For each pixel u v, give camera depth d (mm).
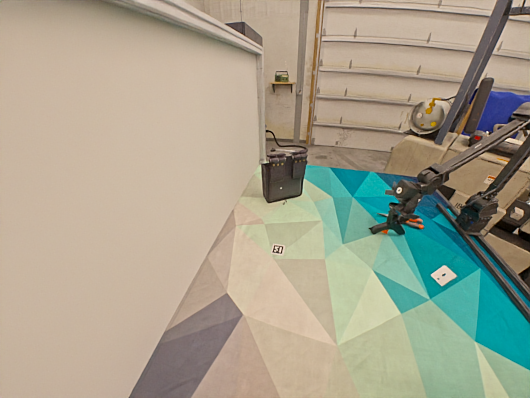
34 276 190
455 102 1132
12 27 141
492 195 617
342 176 1217
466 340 412
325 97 3302
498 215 1117
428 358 391
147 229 390
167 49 365
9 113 154
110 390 294
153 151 382
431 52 2532
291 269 645
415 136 1511
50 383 199
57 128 202
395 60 2728
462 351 392
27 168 177
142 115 337
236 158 901
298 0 2561
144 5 255
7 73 146
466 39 2307
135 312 363
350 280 599
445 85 2751
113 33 247
